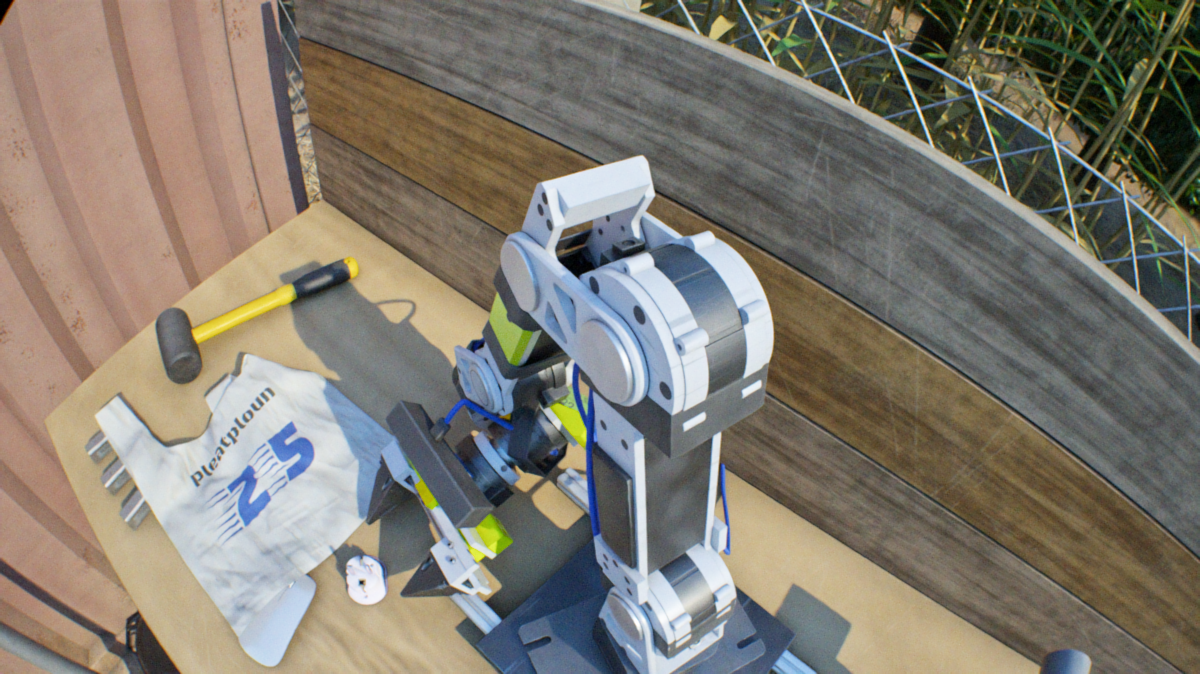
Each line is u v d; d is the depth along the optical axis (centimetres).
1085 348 36.0
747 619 56.8
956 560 57.0
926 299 43.3
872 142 38.7
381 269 84.7
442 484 48.7
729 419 30.6
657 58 44.6
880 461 56.1
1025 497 46.9
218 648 48.9
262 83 83.3
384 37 60.6
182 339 65.6
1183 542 35.9
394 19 57.9
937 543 57.4
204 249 95.1
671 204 53.2
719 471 71.6
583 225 61.4
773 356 56.9
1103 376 35.9
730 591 41.3
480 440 56.4
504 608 58.2
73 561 85.4
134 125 66.7
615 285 27.6
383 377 73.4
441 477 48.8
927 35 339.7
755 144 44.6
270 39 79.3
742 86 42.1
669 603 39.9
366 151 76.6
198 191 87.5
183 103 75.1
